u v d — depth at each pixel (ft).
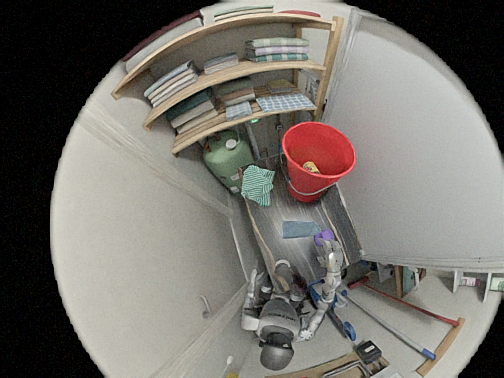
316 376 1.181
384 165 1.219
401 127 0.707
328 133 1.566
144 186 1.286
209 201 3.505
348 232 2.454
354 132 1.435
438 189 0.592
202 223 3.117
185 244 2.191
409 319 1.403
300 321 2.917
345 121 1.469
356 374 0.923
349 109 1.240
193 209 2.814
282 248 2.424
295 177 1.737
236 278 4.192
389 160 1.105
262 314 1.725
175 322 1.174
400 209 1.206
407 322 1.372
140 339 0.476
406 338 0.953
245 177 2.539
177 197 2.224
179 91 0.955
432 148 0.488
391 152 1.018
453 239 0.490
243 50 0.930
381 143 1.095
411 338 0.950
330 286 1.591
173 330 1.051
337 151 1.717
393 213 1.350
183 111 1.422
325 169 2.298
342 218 2.494
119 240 0.741
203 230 3.080
